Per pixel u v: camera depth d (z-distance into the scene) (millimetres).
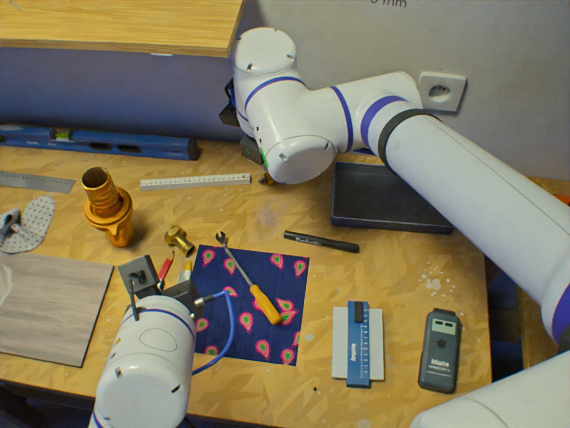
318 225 1054
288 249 1024
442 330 900
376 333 913
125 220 944
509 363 1553
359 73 992
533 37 866
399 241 1033
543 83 941
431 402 858
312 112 743
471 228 526
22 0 834
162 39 761
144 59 1033
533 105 988
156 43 756
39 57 1060
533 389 293
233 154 1157
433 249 1022
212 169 1134
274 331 931
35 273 985
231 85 893
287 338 923
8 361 897
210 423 1445
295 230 1048
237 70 790
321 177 1121
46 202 1086
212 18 786
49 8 817
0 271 987
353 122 753
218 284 982
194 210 1076
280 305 958
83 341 911
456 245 1027
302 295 969
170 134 1208
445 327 903
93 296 959
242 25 938
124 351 567
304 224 1056
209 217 1066
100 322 940
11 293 961
